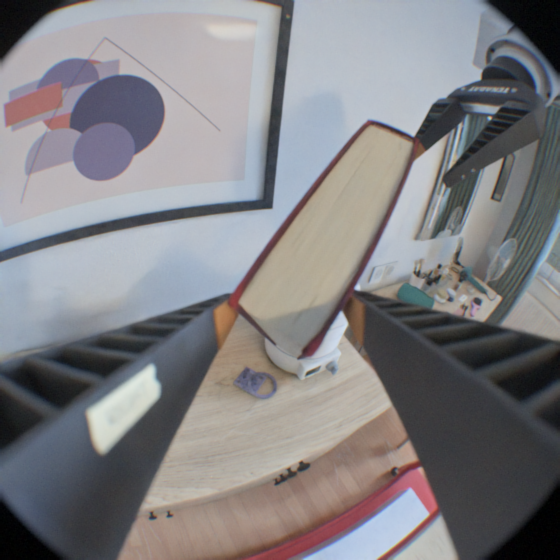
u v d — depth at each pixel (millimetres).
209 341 70
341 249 94
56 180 286
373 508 637
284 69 343
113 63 218
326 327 80
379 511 579
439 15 302
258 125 410
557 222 874
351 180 107
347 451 1047
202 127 369
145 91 280
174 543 553
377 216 98
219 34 260
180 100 319
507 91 92
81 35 149
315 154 518
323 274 91
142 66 247
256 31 276
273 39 297
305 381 503
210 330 71
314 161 529
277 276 92
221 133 391
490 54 105
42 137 226
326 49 350
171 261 526
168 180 403
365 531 501
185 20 218
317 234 97
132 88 265
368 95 459
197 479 305
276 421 420
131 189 377
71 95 214
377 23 319
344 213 100
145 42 219
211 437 377
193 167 410
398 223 826
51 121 220
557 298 1039
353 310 83
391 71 427
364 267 87
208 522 684
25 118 184
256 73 337
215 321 76
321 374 520
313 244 96
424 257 1113
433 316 51
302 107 430
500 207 1438
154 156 362
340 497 830
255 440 384
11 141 188
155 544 521
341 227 97
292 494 849
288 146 479
